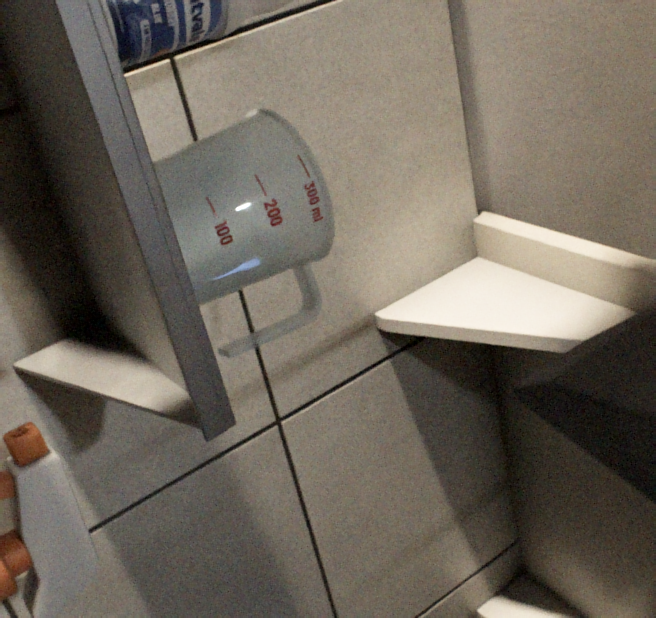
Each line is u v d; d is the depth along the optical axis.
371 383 0.633
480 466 0.731
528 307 0.577
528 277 0.612
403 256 0.615
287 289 0.567
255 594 0.629
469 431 0.710
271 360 0.576
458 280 0.630
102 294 0.468
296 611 0.657
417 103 0.583
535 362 0.655
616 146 0.722
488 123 0.635
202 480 0.573
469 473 0.725
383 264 0.607
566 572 0.749
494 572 0.785
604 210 0.738
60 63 0.352
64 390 0.499
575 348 0.084
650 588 0.660
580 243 0.575
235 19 0.362
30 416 0.492
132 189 0.328
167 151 0.493
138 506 0.551
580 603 0.752
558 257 0.583
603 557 0.693
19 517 0.425
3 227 0.454
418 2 0.560
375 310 0.615
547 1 0.633
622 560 0.674
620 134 0.721
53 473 0.427
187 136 0.497
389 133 0.577
